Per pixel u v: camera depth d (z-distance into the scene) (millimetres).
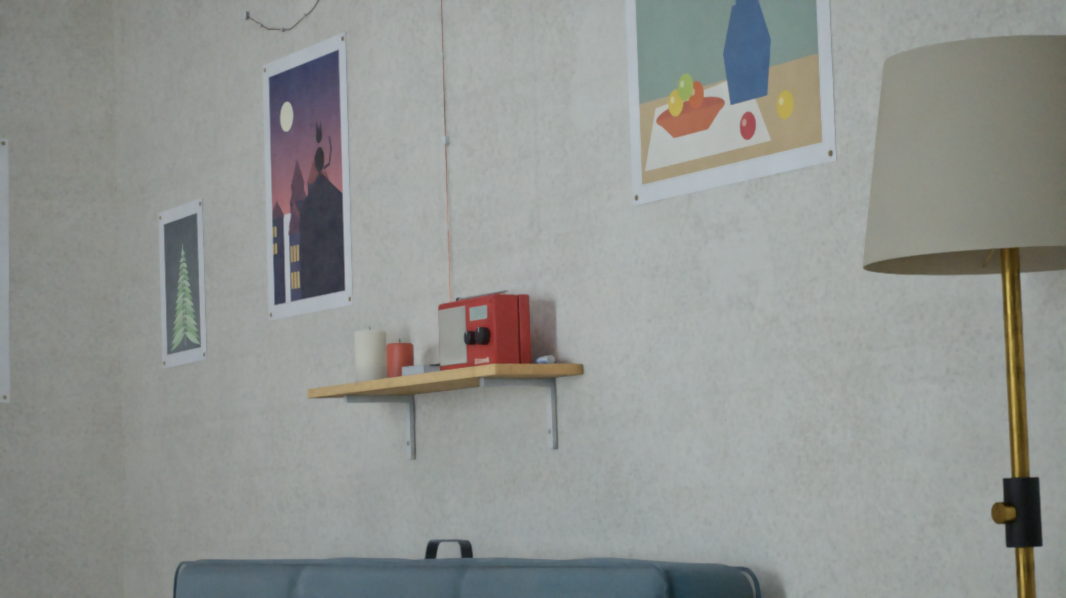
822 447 3595
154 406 5817
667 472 3944
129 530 5943
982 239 2765
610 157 4102
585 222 4167
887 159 2880
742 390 3769
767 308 3716
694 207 3887
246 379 5363
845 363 3551
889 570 3460
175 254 5713
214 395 5512
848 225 3549
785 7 3684
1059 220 2761
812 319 3620
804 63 3642
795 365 3654
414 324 4695
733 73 3797
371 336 4623
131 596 5926
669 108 3949
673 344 3933
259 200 5317
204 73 5584
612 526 4082
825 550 3586
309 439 5086
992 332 3280
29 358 5899
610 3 4108
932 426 3383
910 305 3427
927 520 3390
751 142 3754
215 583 4923
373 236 4848
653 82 3990
